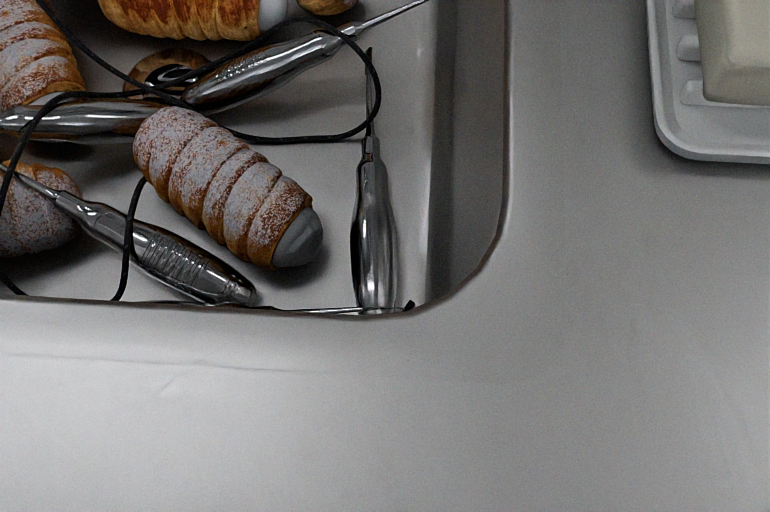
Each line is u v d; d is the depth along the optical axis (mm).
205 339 273
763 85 274
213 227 463
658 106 291
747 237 286
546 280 280
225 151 464
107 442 260
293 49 500
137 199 467
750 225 288
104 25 566
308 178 520
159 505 253
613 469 256
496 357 270
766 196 292
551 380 267
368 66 495
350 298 488
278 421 263
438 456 258
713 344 272
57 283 493
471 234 376
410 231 504
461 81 477
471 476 256
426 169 518
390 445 260
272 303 487
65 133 479
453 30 543
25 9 506
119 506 253
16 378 269
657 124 291
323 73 550
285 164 524
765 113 301
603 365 269
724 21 272
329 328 274
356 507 253
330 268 496
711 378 267
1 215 453
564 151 300
